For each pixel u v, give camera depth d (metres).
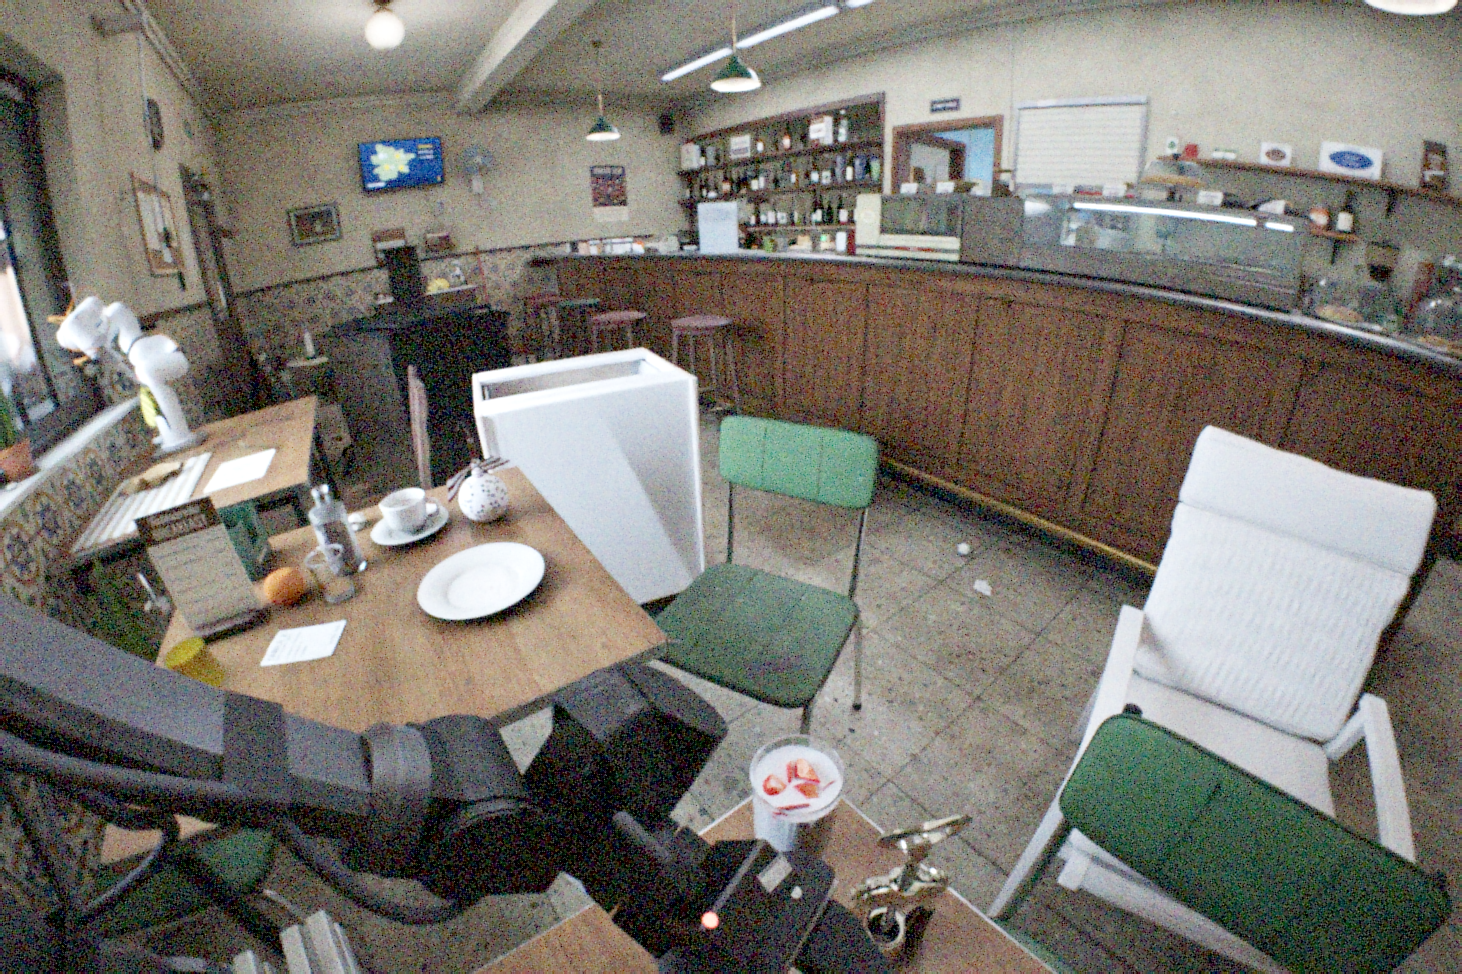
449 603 0.731
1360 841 0.259
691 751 0.234
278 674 0.601
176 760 0.108
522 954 0.340
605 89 5.439
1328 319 1.121
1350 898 0.251
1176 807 0.382
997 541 2.156
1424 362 0.866
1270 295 1.208
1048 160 3.321
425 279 5.338
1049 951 0.521
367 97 4.259
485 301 5.814
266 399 4.280
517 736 1.390
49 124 1.050
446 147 4.945
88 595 0.864
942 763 1.258
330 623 0.698
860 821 0.438
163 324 2.026
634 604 0.732
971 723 1.360
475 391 1.510
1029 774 1.195
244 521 0.838
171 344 1.447
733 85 3.024
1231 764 0.355
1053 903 0.904
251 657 0.627
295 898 0.923
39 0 0.747
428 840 0.166
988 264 2.114
